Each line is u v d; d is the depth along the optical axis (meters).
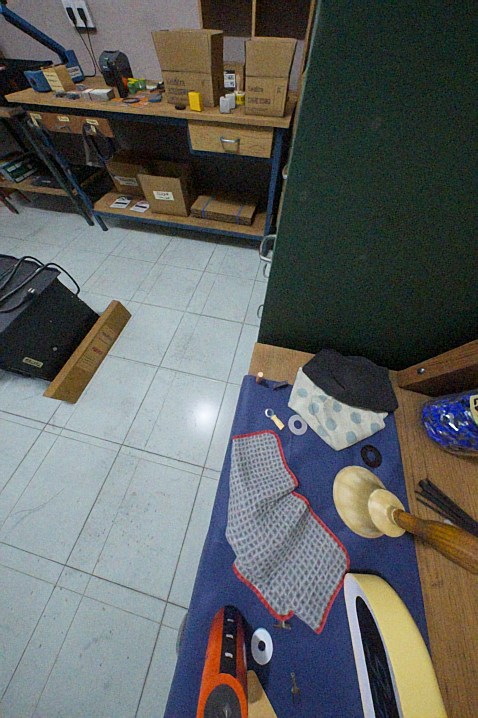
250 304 1.498
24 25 1.063
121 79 1.111
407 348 0.323
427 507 0.254
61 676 0.669
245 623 0.204
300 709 0.180
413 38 0.096
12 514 0.875
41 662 0.683
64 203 2.178
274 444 0.285
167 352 1.285
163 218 1.689
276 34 1.167
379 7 0.092
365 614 0.184
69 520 0.868
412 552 0.232
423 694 0.141
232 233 1.640
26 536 0.840
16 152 1.882
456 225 0.159
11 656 0.688
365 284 0.230
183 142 1.717
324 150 0.138
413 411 0.314
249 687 0.184
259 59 0.872
